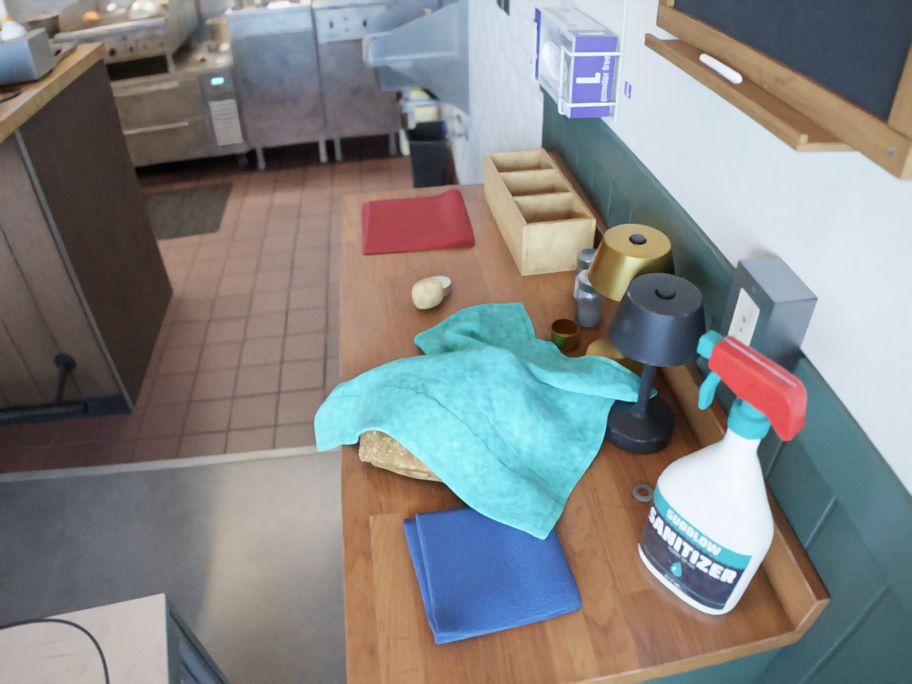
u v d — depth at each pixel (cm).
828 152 49.2
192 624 150.8
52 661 67.6
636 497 71.1
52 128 166.4
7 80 162.5
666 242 74.8
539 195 108.9
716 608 58.2
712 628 58.4
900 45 38.0
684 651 56.8
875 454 46.6
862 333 48.0
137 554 166.6
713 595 57.2
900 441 44.3
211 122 337.7
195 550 168.3
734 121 63.4
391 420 69.7
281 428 204.4
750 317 57.2
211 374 225.4
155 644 70.2
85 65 187.1
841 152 47.6
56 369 192.8
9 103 150.6
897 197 42.1
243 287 268.0
